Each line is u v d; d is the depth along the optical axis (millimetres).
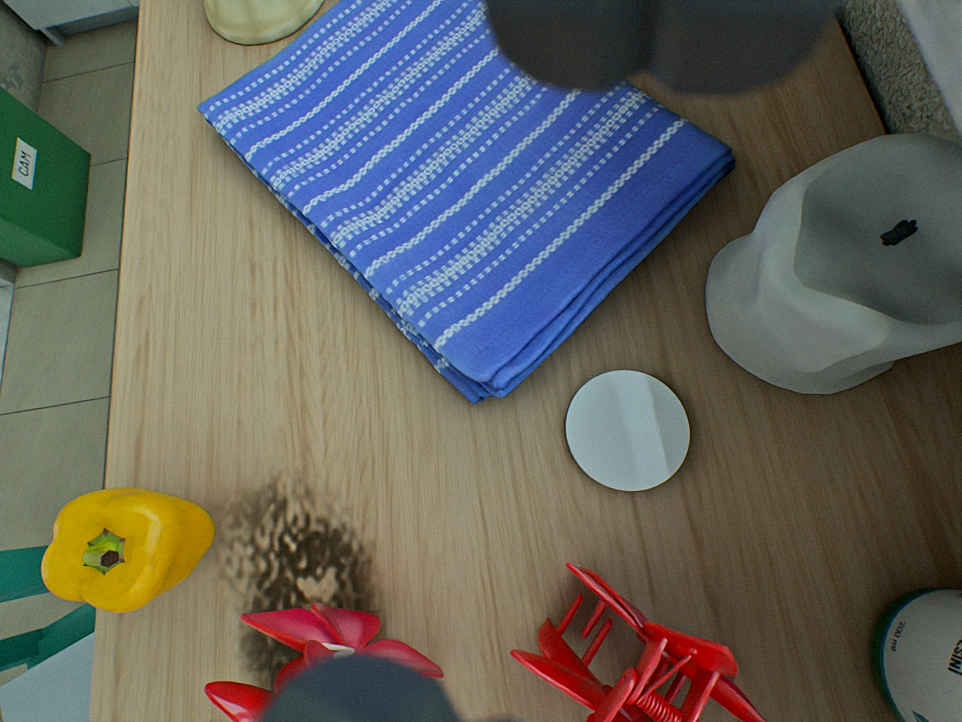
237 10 287
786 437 204
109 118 1380
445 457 220
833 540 192
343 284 249
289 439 231
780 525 196
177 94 296
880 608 185
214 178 276
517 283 220
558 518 207
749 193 233
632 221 216
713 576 194
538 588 201
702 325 220
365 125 258
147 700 210
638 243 213
